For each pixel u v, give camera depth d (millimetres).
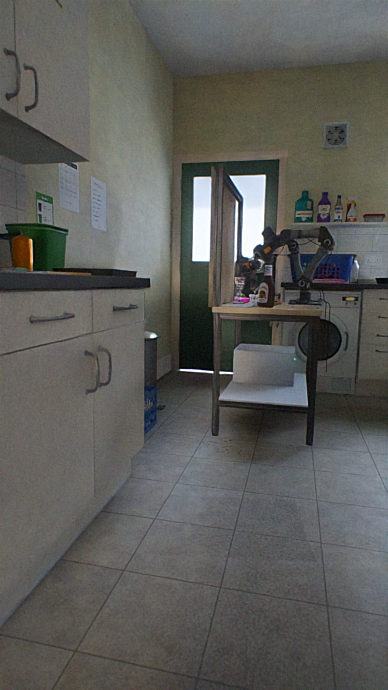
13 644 1062
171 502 1761
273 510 1714
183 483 1929
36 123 1464
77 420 1333
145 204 3484
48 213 2141
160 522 1613
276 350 2886
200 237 4198
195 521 1624
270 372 2838
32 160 1848
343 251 3907
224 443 2419
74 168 2364
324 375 3529
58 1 1554
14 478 1038
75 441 1327
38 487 1141
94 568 1348
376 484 1957
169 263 4220
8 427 1006
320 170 3870
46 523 1188
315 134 3842
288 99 3854
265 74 3870
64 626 1120
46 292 1133
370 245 3851
